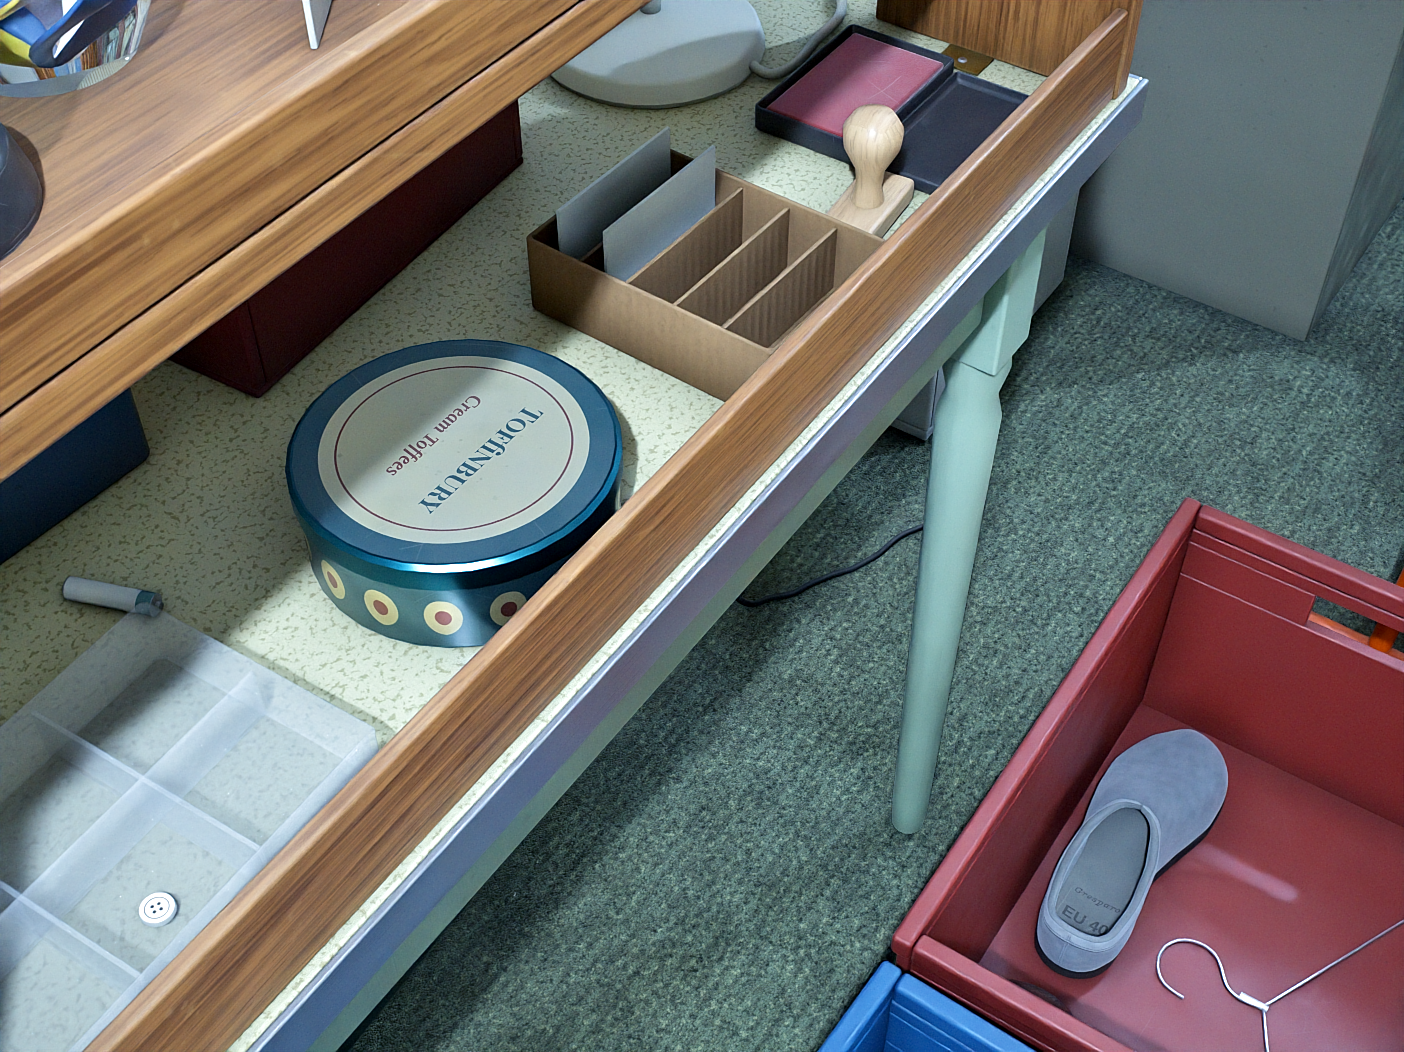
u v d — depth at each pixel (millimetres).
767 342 868
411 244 918
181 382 861
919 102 1014
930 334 906
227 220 439
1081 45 962
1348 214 1918
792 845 1559
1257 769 1600
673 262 875
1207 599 1521
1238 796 1580
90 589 754
